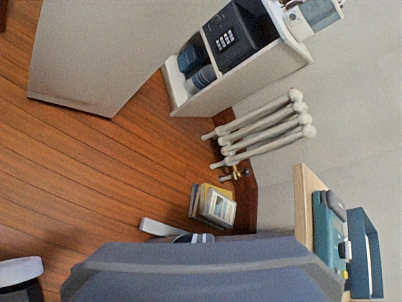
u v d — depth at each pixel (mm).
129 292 59
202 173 1281
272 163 1245
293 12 768
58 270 645
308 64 1032
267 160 1267
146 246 92
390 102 784
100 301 54
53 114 803
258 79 1063
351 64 883
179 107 1182
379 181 794
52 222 688
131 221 902
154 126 1149
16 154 666
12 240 577
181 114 1266
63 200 741
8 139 658
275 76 1078
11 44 732
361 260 453
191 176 1216
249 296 56
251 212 1255
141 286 63
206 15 496
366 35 810
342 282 71
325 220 343
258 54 824
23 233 609
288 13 784
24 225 619
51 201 709
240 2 993
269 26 1114
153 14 476
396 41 723
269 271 69
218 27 959
